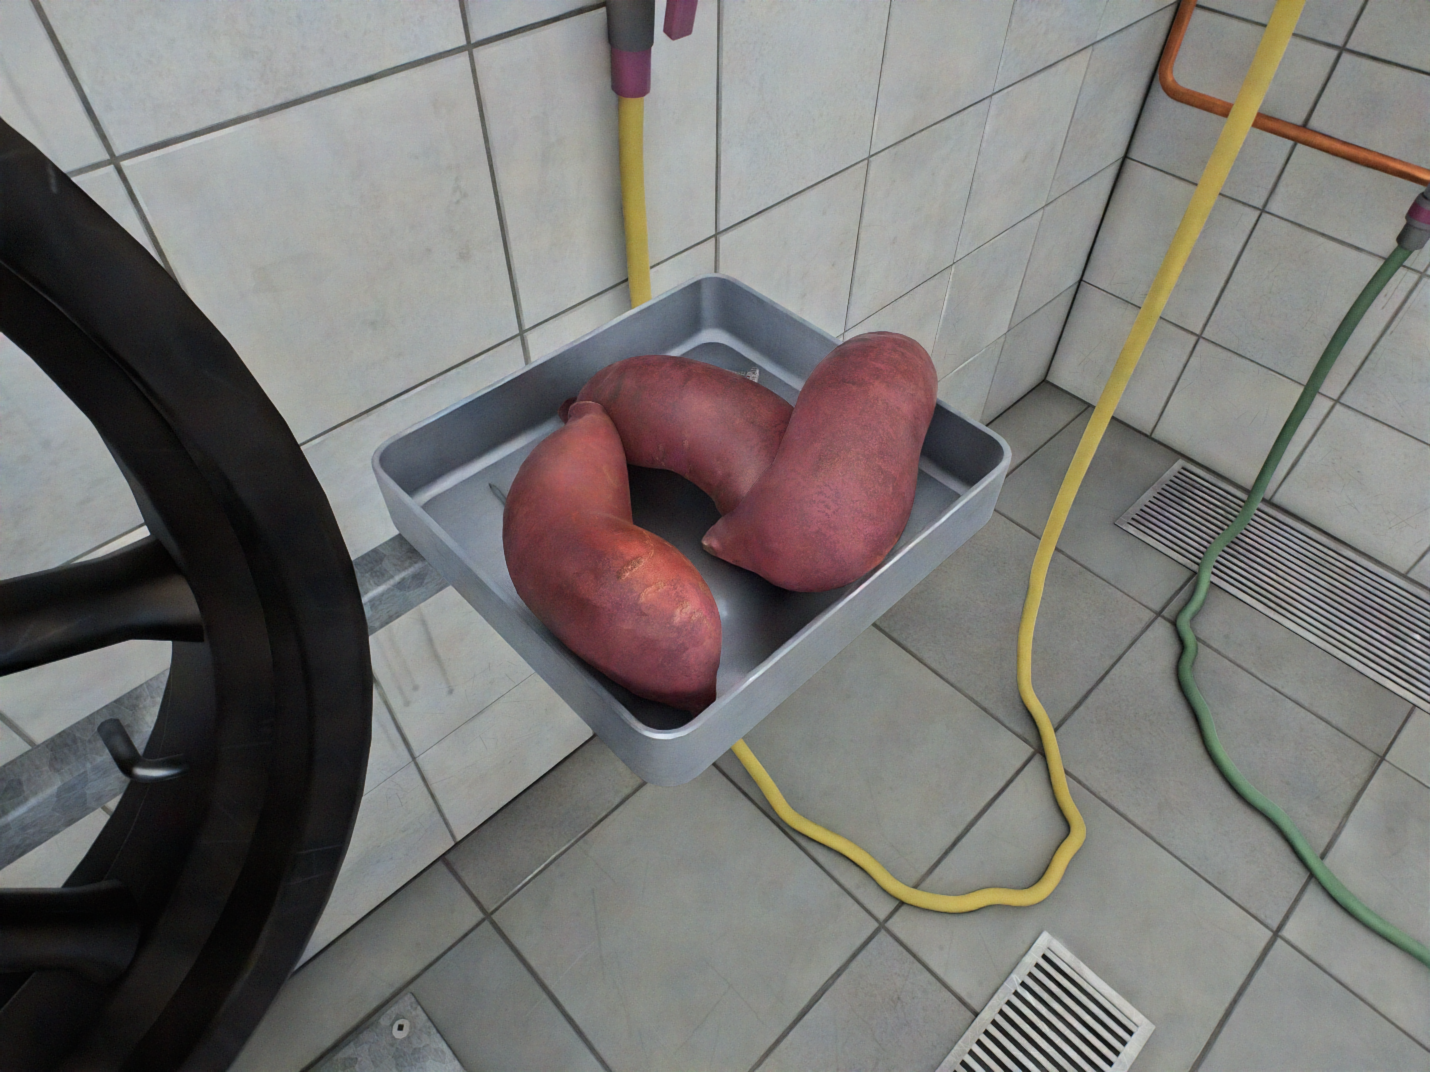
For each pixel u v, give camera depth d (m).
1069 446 1.484
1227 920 0.994
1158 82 1.209
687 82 0.656
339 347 0.576
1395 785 1.101
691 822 1.059
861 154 0.851
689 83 0.658
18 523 0.497
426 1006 0.928
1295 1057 0.908
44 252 0.151
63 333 0.182
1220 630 1.248
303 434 0.593
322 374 0.578
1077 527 1.369
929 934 0.980
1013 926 0.987
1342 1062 0.905
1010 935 0.981
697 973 0.952
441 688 0.853
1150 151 1.263
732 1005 0.932
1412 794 1.093
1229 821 1.068
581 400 0.506
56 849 0.640
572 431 0.446
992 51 0.910
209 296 0.502
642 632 0.372
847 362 0.432
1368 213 1.114
